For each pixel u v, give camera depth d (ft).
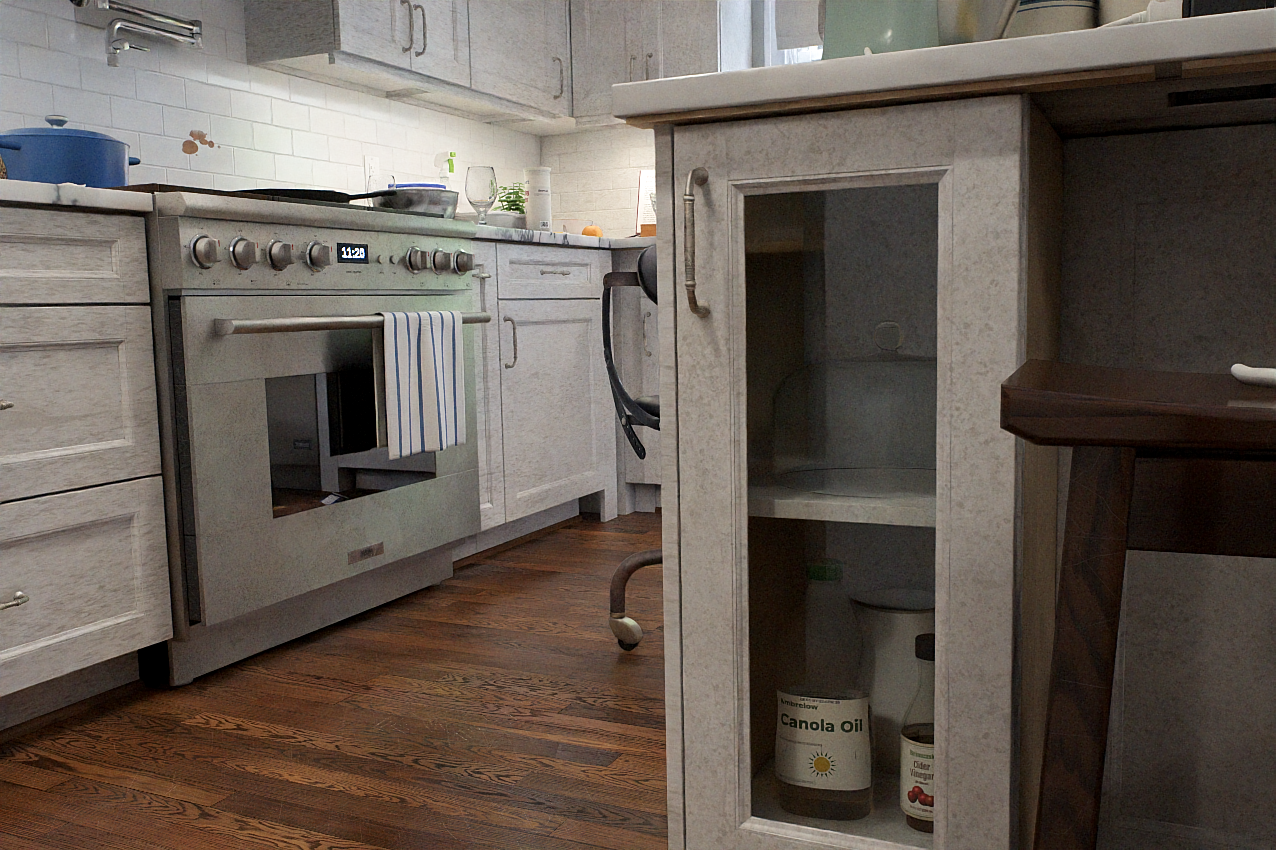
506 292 10.077
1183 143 4.069
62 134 7.149
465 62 11.144
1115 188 4.180
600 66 12.913
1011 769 3.360
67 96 8.335
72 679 6.543
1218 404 2.040
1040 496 3.825
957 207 3.247
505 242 10.210
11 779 5.635
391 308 8.210
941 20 4.212
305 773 5.630
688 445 3.692
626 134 13.983
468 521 9.189
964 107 3.210
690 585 3.744
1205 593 4.220
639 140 13.916
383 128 11.656
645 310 11.925
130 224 6.434
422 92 11.436
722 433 3.636
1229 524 2.048
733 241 3.557
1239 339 4.082
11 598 5.861
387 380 7.782
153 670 7.313
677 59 12.503
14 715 6.218
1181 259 4.135
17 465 5.843
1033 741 3.835
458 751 5.867
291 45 9.696
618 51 12.798
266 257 7.057
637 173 13.975
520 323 10.335
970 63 3.107
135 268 6.473
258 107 10.066
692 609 3.750
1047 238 3.804
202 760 5.822
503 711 6.433
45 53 8.164
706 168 3.563
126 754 5.923
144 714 6.511
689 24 12.400
